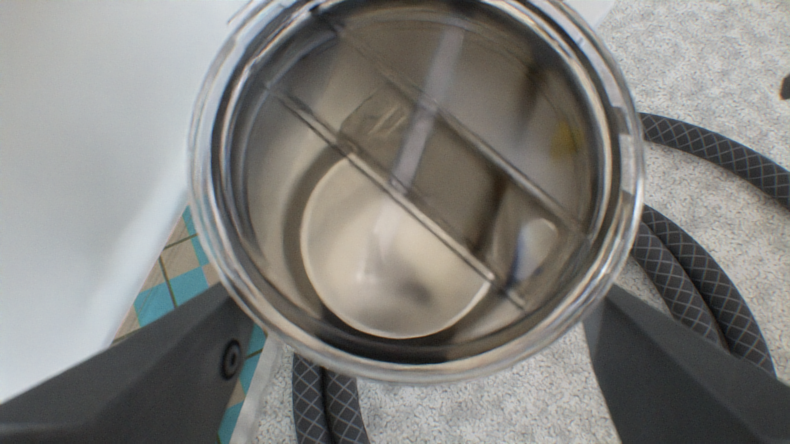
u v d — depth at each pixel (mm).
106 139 229
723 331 253
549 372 256
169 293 283
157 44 242
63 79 200
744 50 324
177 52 257
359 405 246
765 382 81
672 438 89
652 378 93
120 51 223
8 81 180
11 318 209
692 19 335
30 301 216
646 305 104
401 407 252
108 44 215
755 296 266
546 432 246
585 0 141
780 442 68
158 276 287
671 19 336
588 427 246
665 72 321
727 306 251
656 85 317
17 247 202
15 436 62
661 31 333
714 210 285
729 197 287
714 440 78
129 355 88
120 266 263
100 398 78
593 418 247
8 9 173
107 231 247
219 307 106
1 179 188
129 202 255
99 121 223
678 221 283
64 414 74
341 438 235
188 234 296
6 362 213
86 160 222
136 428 83
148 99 247
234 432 251
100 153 228
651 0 343
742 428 72
